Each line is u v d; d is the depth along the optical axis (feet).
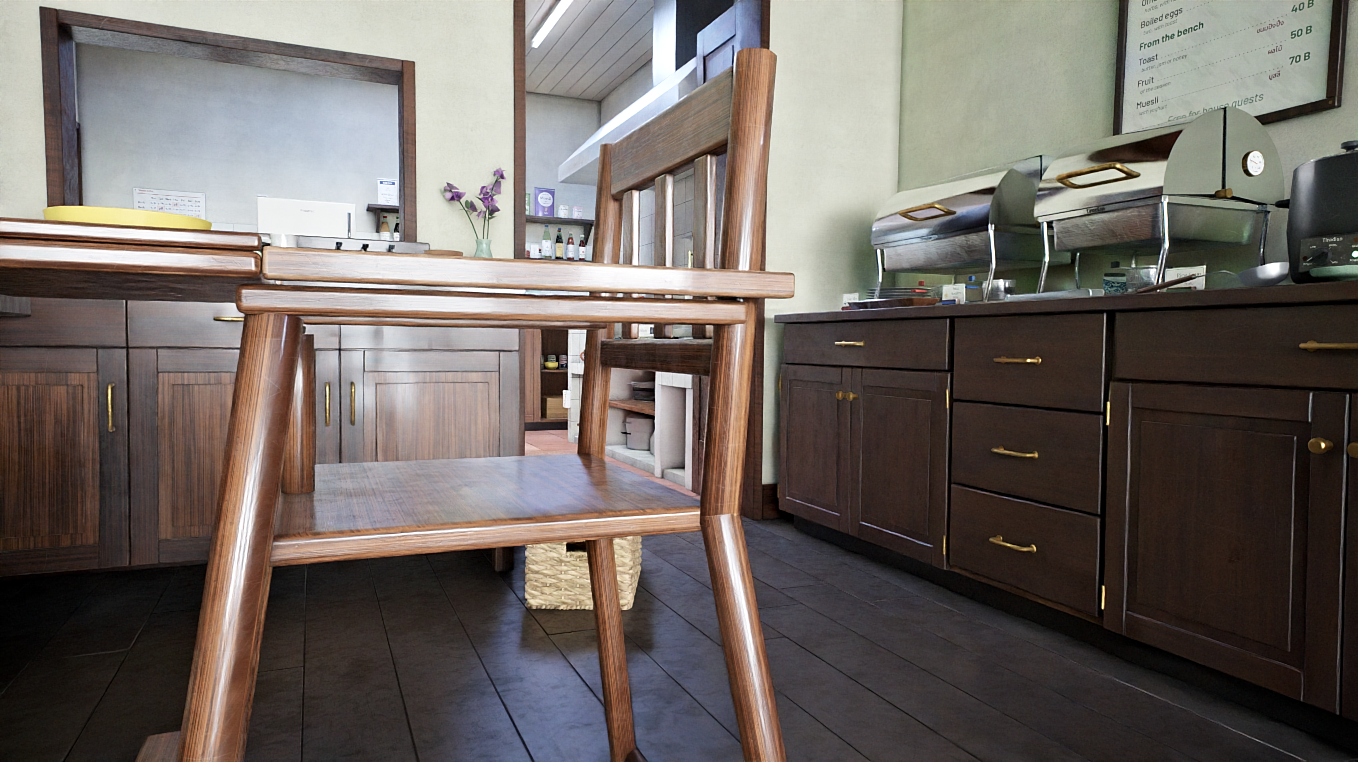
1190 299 5.621
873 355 8.836
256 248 1.612
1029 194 8.326
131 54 19.710
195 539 7.445
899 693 5.683
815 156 11.295
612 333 3.116
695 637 6.692
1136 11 8.412
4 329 6.892
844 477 9.331
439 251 8.749
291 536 1.781
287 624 6.938
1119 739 5.102
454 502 2.142
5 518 6.954
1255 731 5.267
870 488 8.910
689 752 4.829
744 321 2.085
